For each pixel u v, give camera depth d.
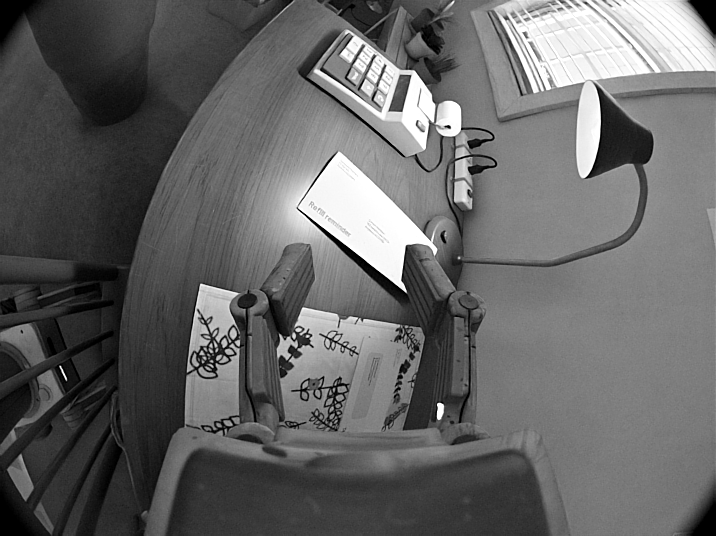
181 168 0.185
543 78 0.435
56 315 0.136
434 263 0.102
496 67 0.549
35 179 0.283
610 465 0.171
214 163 0.208
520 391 0.373
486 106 0.583
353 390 0.327
